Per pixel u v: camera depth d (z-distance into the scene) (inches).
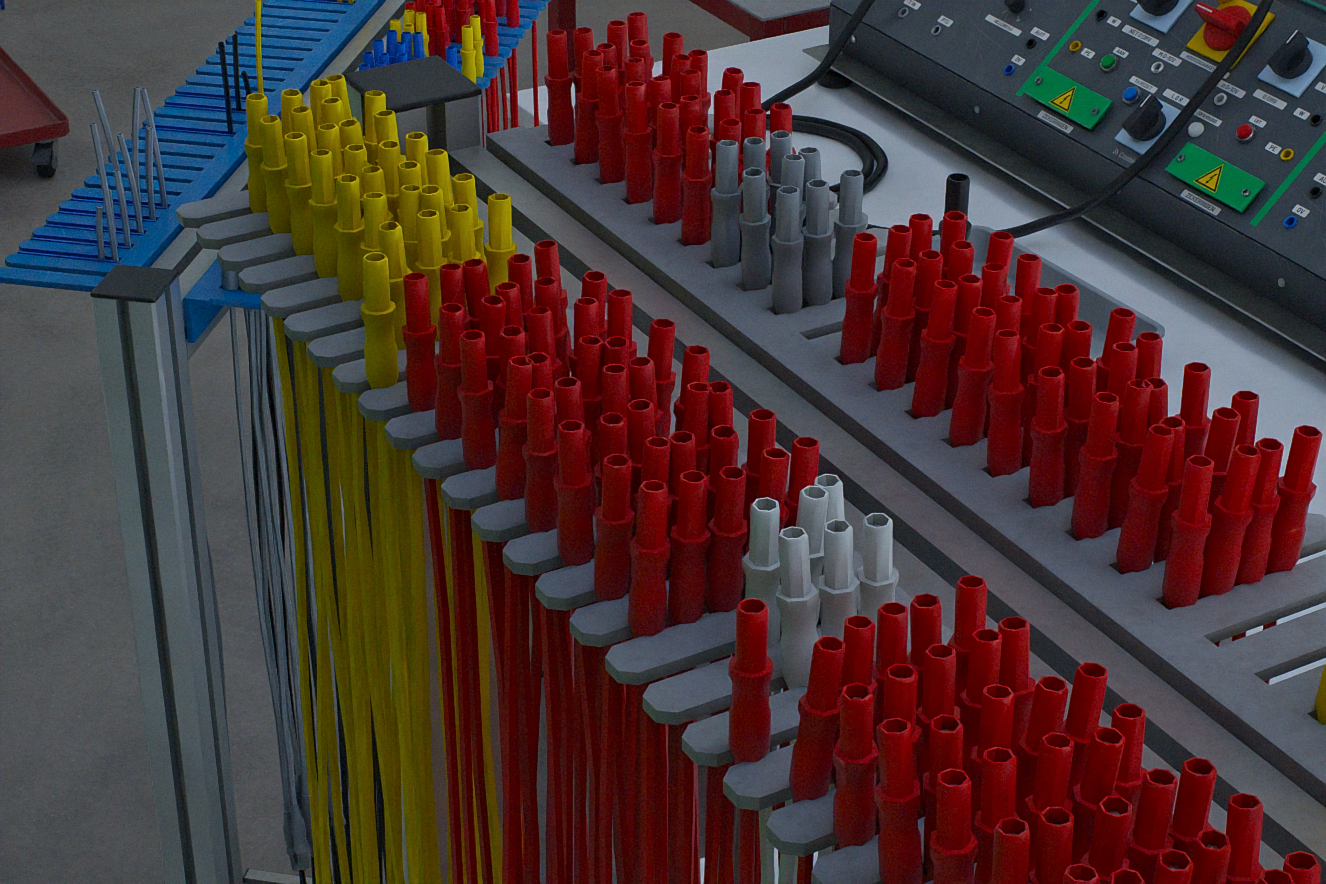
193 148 66.73
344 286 32.93
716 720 25.08
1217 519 26.70
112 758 114.80
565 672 30.28
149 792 112.65
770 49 110.91
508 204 31.79
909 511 28.81
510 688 30.17
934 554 28.23
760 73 108.47
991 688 22.74
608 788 28.34
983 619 24.28
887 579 25.44
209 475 136.56
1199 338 87.32
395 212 33.63
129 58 189.42
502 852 33.57
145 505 60.75
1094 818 22.30
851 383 31.12
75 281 59.89
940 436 29.99
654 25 195.60
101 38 192.99
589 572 27.41
